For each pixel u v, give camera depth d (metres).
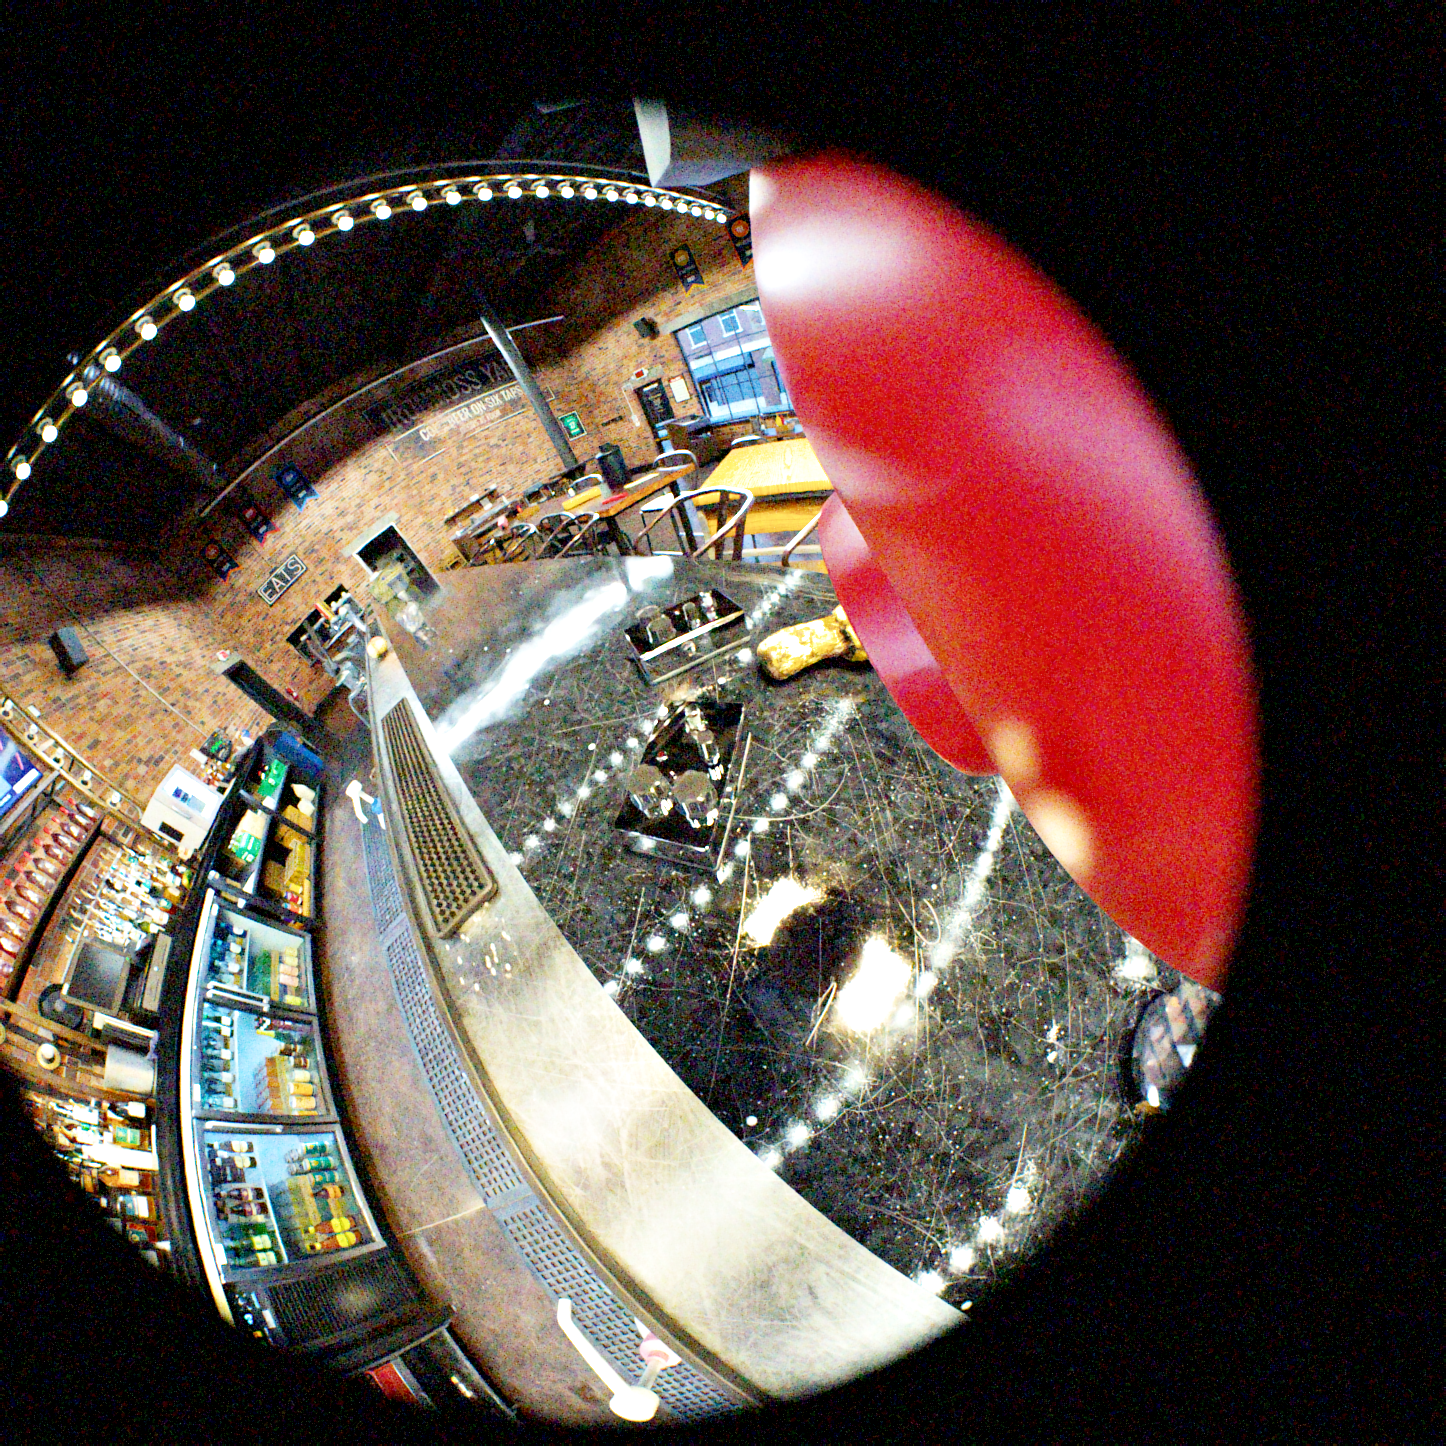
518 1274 0.428
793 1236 0.065
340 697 6.166
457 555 6.962
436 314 2.974
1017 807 0.129
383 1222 0.594
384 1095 1.090
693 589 0.431
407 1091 1.080
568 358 5.341
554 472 7.128
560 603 0.592
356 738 3.920
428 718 0.549
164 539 2.782
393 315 2.404
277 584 4.827
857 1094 0.101
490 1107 0.168
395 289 1.806
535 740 0.378
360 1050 1.294
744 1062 0.139
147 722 1.828
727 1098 0.129
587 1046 0.188
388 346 3.227
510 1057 0.199
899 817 0.174
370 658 1.286
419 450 5.188
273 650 5.375
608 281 3.010
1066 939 0.074
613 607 0.492
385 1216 0.631
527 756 0.368
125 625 1.790
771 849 0.205
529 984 0.231
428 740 0.531
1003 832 0.129
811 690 0.259
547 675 0.451
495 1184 0.720
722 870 0.212
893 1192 0.055
